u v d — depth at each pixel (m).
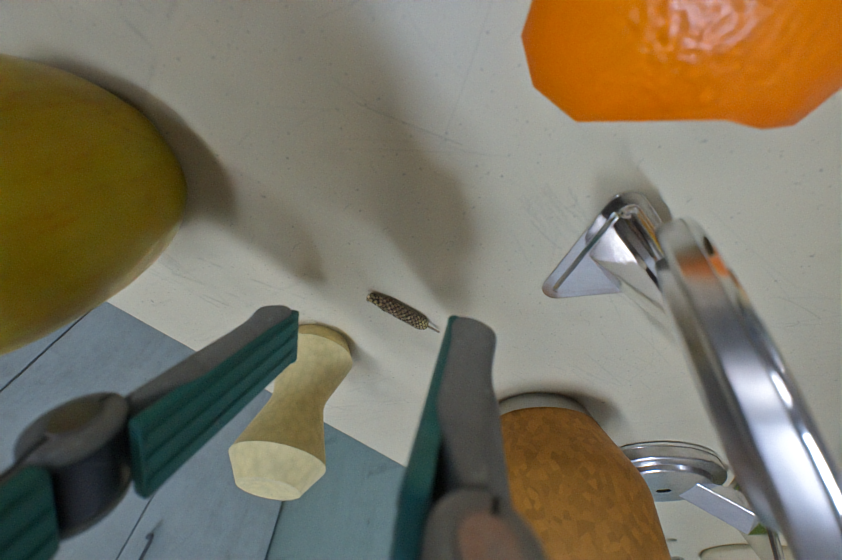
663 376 0.153
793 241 0.106
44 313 0.071
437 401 0.057
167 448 0.065
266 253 0.130
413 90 0.089
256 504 1.149
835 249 0.106
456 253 0.121
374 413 0.201
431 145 0.098
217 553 1.009
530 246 0.116
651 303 0.090
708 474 0.187
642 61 0.062
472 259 0.122
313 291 0.141
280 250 0.128
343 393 0.190
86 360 1.002
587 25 0.064
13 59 0.077
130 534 0.902
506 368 0.161
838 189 0.094
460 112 0.091
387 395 0.187
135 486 0.063
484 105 0.090
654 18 0.058
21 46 0.092
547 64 0.076
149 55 0.090
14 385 0.871
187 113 0.099
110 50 0.090
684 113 0.065
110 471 0.060
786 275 0.114
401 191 0.108
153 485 0.064
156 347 1.157
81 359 0.995
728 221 0.104
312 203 0.114
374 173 0.105
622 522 0.119
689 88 0.061
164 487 0.993
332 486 1.137
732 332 0.053
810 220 0.101
